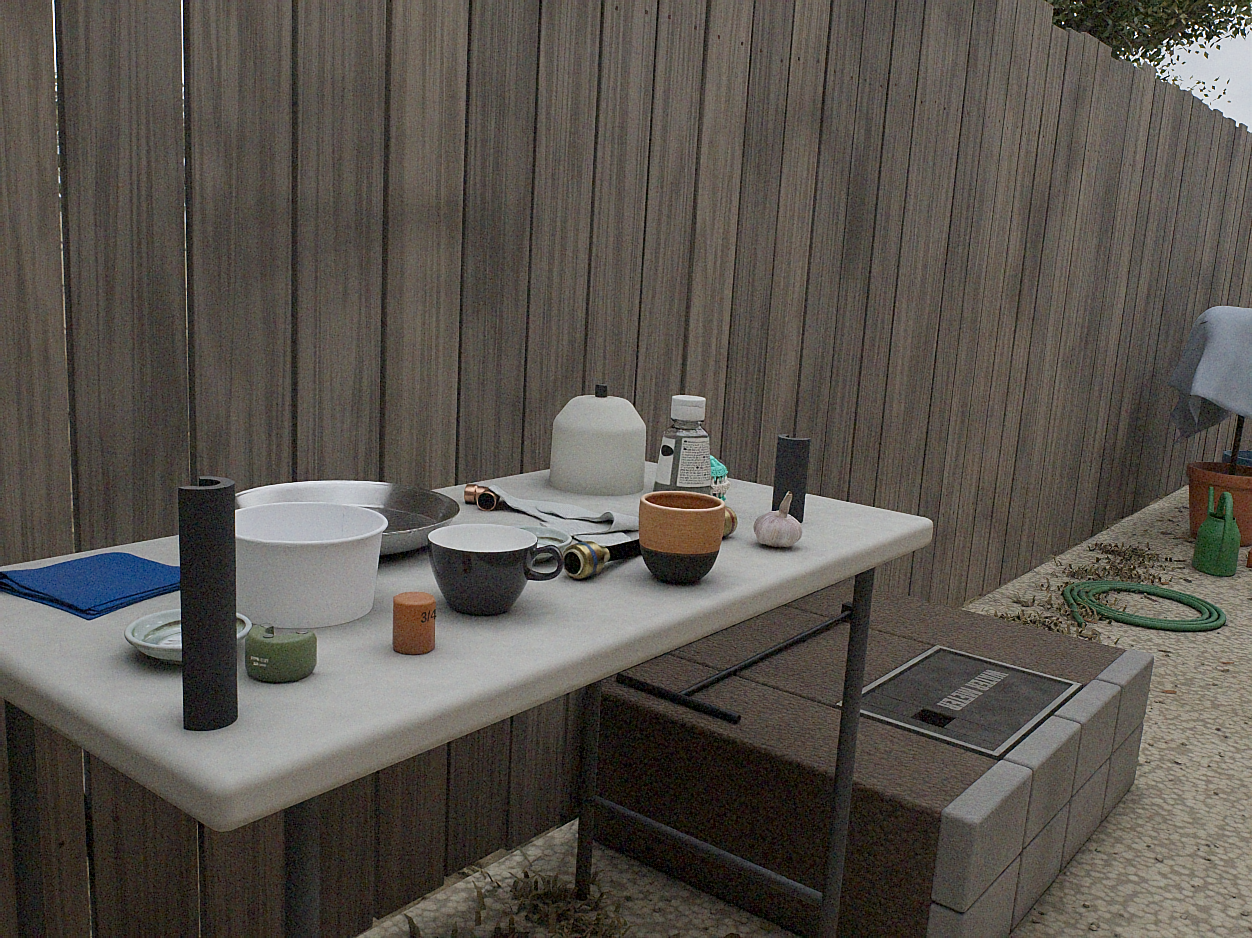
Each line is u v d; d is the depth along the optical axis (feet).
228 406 4.643
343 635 3.244
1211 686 10.142
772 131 7.438
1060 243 12.156
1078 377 13.440
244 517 3.520
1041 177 11.400
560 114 5.865
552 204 5.932
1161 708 9.567
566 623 3.453
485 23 5.364
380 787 5.671
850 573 4.534
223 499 2.510
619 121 6.239
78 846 4.443
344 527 3.644
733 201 7.214
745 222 7.370
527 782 6.587
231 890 5.064
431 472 5.580
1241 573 14.060
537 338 6.017
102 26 3.995
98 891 4.556
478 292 5.625
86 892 4.503
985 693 7.063
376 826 5.726
